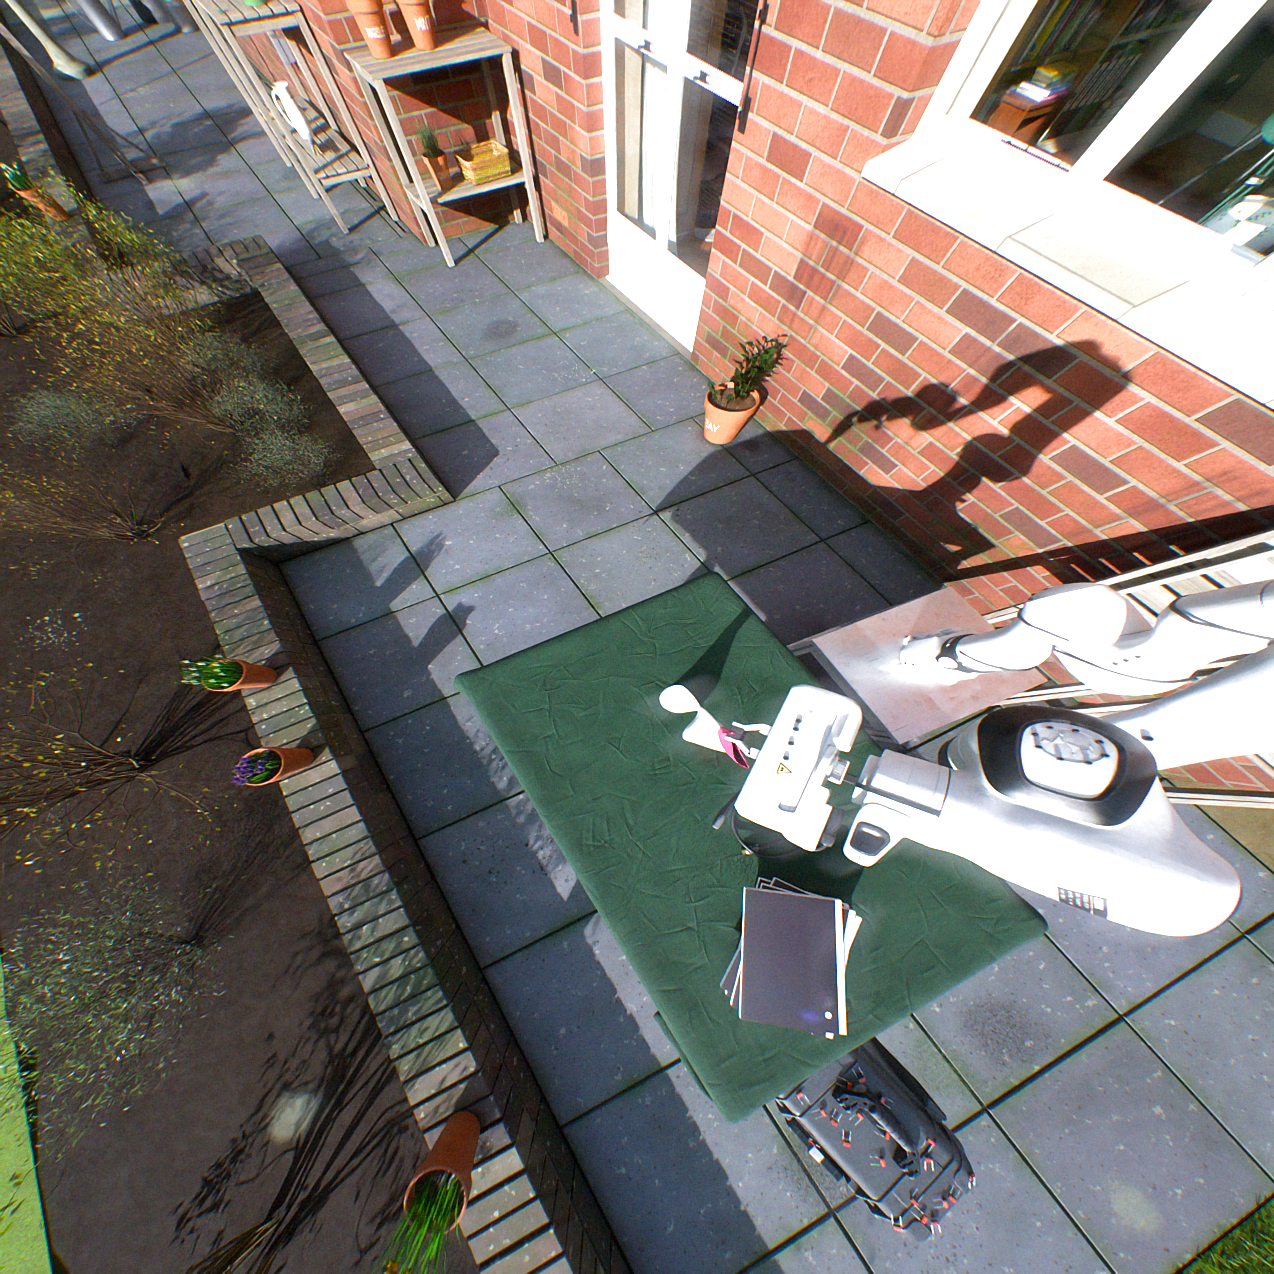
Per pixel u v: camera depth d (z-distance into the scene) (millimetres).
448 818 1332
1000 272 938
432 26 1632
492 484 1797
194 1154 1063
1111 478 999
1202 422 830
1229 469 839
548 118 1824
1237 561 827
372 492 1581
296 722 1285
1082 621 556
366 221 2503
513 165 2162
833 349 1386
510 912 1238
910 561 1641
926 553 1586
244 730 1437
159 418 1958
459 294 2251
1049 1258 981
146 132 2913
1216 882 200
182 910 1242
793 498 1754
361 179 2595
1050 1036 1122
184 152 2813
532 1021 1147
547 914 1235
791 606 1579
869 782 308
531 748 726
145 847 1315
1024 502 1191
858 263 1165
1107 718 333
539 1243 880
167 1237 1011
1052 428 1034
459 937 1206
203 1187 1040
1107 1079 1091
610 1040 1131
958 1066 1104
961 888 646
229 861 1298
